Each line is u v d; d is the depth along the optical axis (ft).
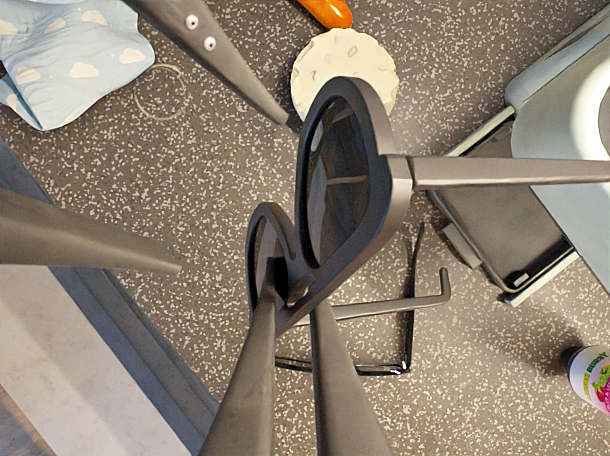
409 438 1.685
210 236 1.627
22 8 1.488
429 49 1.640
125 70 1.516
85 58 1.460
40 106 1.459
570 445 1.714
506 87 1.634
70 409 3.541
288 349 1.654
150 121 1.604
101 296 3.849
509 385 1.696
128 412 3.562
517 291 1.613
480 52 1.649
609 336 1.707
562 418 1.709
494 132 1.591
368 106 0.443
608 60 0.726
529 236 1.670
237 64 0.376
